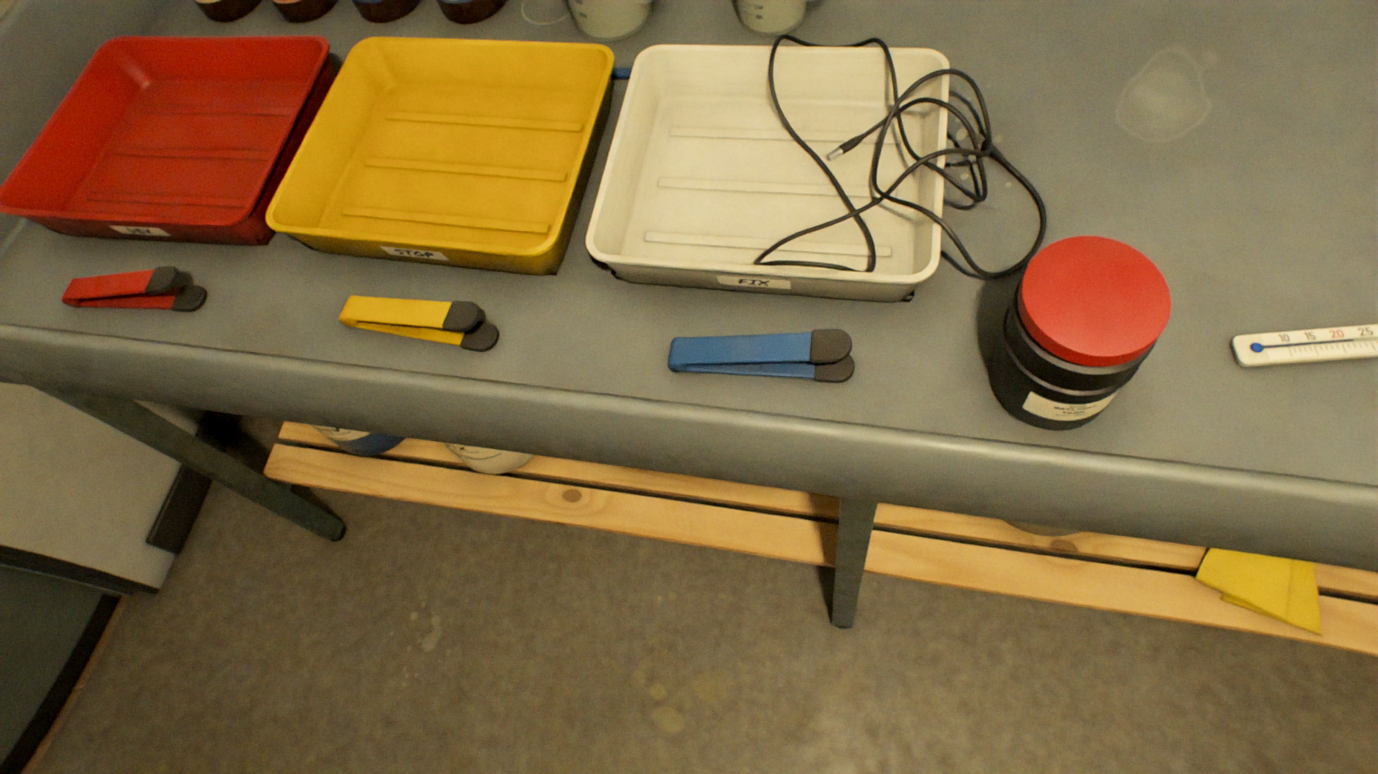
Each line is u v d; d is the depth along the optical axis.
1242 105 0.810
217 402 0.805
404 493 1.365
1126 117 0.824
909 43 0.913
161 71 1.053
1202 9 0.875
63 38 1.020
